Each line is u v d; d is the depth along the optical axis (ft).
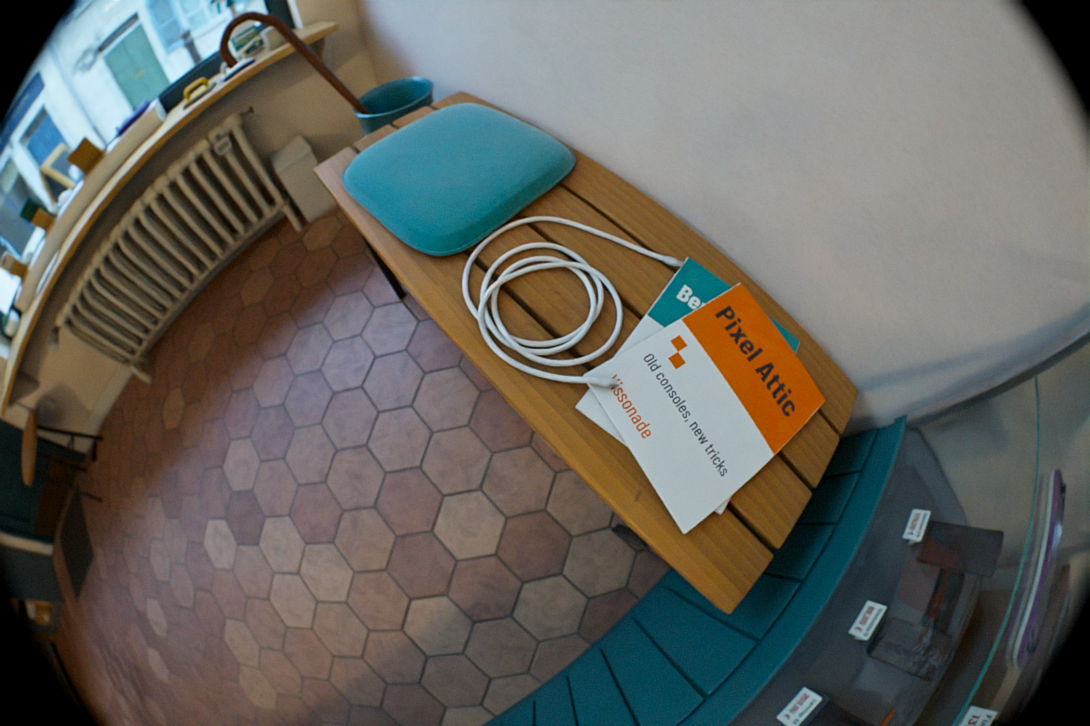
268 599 1.987
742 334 1.379
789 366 1.331
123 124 1.055
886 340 1.146
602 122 1.674
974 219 0.526
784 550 1.370
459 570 2.286
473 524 2.429
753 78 0.930
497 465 2.612
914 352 1.030
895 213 0.820
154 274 2.114
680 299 1.447
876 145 0.728
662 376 1.292
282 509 2.326
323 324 3.019
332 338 2.964
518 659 2.023
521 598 2.225
